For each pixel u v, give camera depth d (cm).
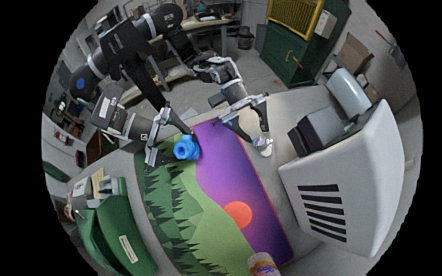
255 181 29.1
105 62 12.4
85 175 24.4
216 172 29.8
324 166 12.5
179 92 155.3
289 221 25.0
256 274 12.7
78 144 71.6
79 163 65.2
